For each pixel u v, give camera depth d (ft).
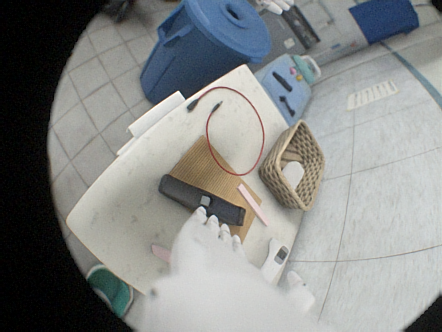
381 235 1.227
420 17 4.540
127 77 3.876
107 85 3.395
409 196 1.299
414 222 1.100
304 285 0.529
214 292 0.173
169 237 0.893
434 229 0.928
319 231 1.657
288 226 1.664
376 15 4.442
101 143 3.149
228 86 1.553
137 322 1.594
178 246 0.361
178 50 2.994
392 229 1.199
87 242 0.530
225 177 1.287
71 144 2.511
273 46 6.046
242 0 3.660
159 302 0.173
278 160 1.386
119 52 3.687
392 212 1.312
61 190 2.124
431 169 1.300
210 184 1.183
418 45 3.631
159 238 0.847
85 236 0.532
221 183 1.249
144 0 4.352
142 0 4.283
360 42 6.509
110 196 0.707
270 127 1.843
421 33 4.272
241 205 1.323
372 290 0.923
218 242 0.448
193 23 2.504
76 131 2.648
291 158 1.944
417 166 1.446
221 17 2.876
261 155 1.644
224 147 1.367
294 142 2.012
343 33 6.559
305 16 6.659
